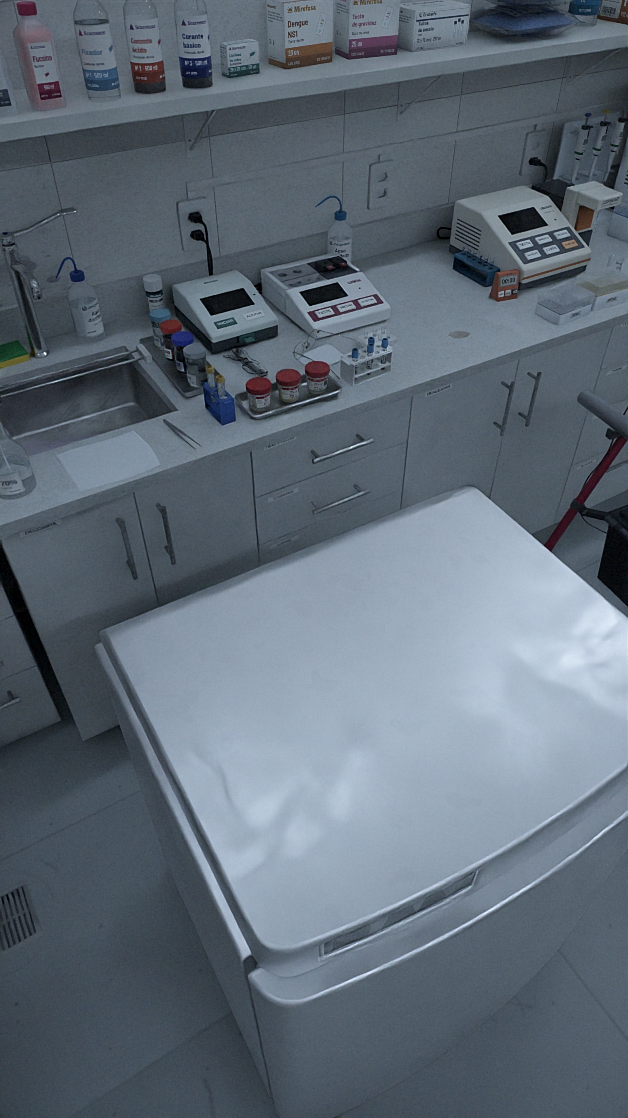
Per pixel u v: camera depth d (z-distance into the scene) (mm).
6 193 1697
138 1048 1570
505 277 2049
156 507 1623
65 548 1563
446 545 1266
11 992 1646
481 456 2137
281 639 1119
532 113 2313
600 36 1995
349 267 2060
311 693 1048
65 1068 1544
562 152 2369
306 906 840
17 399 1845
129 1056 1559
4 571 2335
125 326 1979
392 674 1072
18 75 1574
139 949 1709
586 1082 1526
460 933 912
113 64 1478
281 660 1090
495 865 902
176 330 1778
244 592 1188
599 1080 1528
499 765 967
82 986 1654
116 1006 1626
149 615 1160
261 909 838
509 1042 1576
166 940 1722
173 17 1656
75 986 1654
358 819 914
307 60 1737
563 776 956
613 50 2326
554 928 1291
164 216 1916
